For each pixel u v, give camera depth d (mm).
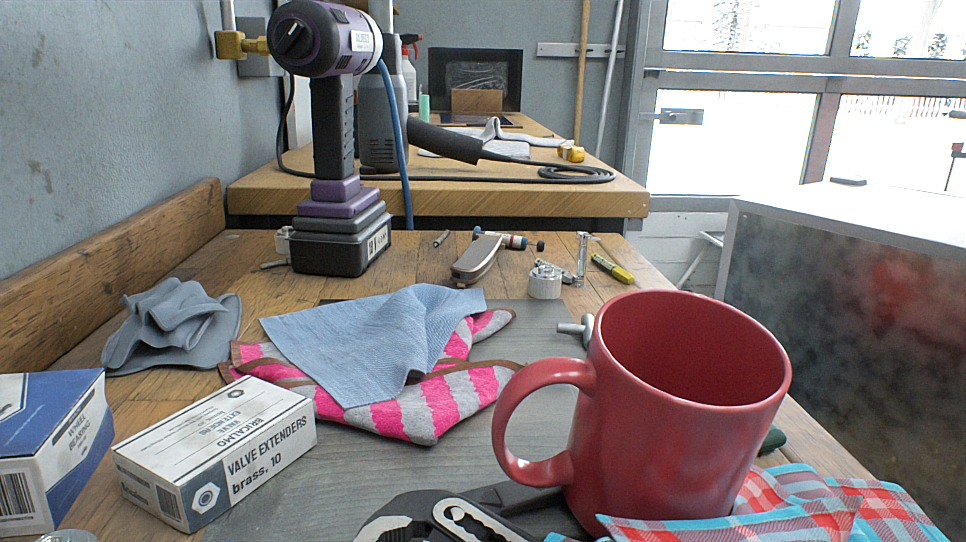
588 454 258
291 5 500
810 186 1133
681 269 2358
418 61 2088
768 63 2111
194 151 717
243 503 294
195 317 450
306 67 514
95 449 316
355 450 337
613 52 2062
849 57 2122
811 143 2222
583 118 2189
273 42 509
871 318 861
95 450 316
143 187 593
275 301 544
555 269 576
